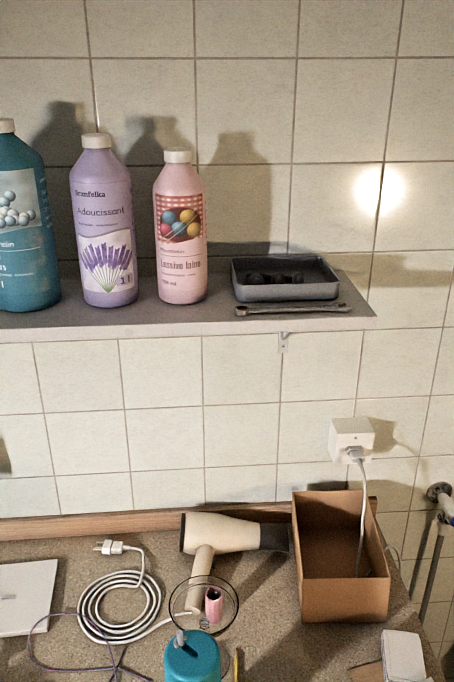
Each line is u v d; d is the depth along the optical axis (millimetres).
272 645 1008
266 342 1075
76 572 1146
